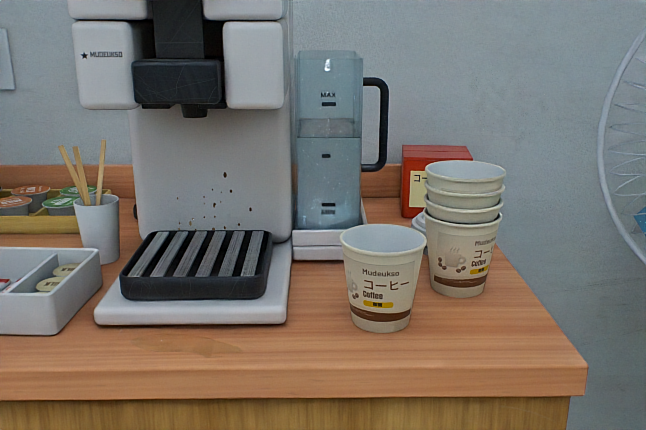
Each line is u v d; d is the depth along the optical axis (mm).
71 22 895
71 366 509
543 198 983
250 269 579
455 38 908
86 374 508
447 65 919
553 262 1017
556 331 564
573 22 903
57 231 800
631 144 959
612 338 1060
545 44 912
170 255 611
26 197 841
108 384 511
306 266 704
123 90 523
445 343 544
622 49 916
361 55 913
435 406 533
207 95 509
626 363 1075
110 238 702
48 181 940
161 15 516
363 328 566
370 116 941
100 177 720
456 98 934
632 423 1112
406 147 892
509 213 990
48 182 941
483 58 917
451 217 598
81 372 507
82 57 515
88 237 695
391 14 897
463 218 594
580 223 997
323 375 511
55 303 552
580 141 956
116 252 715
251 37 512
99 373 508
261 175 676
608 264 1019
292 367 509
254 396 516
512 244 1006
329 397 518
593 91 934
